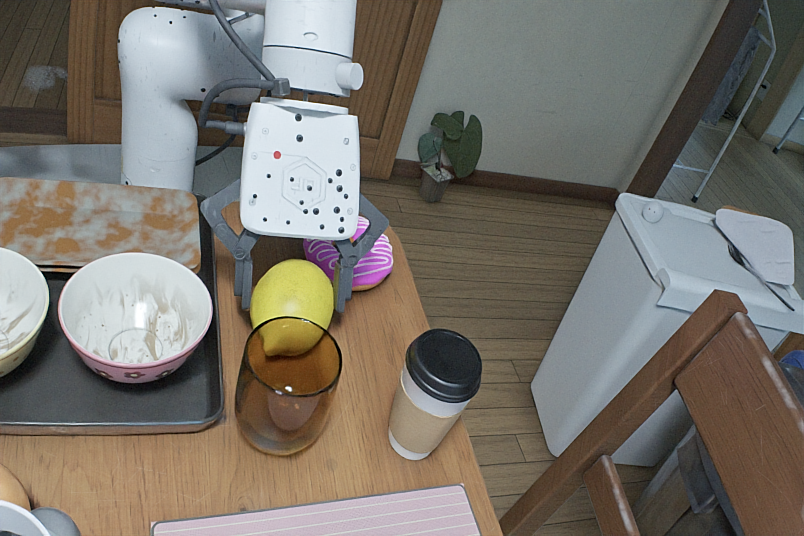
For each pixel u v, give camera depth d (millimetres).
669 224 1359
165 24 702
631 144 2459
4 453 441
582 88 2222
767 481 516
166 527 447
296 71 495
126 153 788
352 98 1967
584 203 2553
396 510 515
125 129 770
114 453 475
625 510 670
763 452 527
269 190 518
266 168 514
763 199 3249
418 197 2193
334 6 493
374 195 2114
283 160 515
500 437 1558
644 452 1586
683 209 1434
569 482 751
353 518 499
